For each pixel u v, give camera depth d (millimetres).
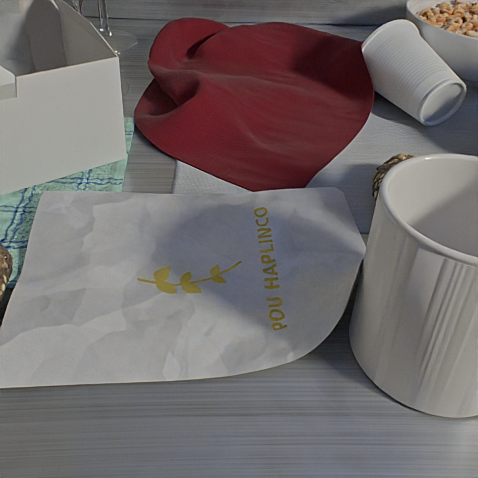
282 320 325
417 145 491
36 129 394
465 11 625
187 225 383
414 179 296
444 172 298
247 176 441
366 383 298
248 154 460
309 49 609
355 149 482
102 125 422
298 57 611
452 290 241
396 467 264
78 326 307
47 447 265
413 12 617
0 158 390
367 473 262
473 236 313
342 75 560
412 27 542
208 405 284
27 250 354
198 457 264
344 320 331
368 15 712
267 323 324
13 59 594
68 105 399
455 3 649
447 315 249
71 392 288
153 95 544
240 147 467
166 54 587
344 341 319
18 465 259
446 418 285
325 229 379
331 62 577
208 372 294
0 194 403
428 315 254
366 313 288
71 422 275
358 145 487
